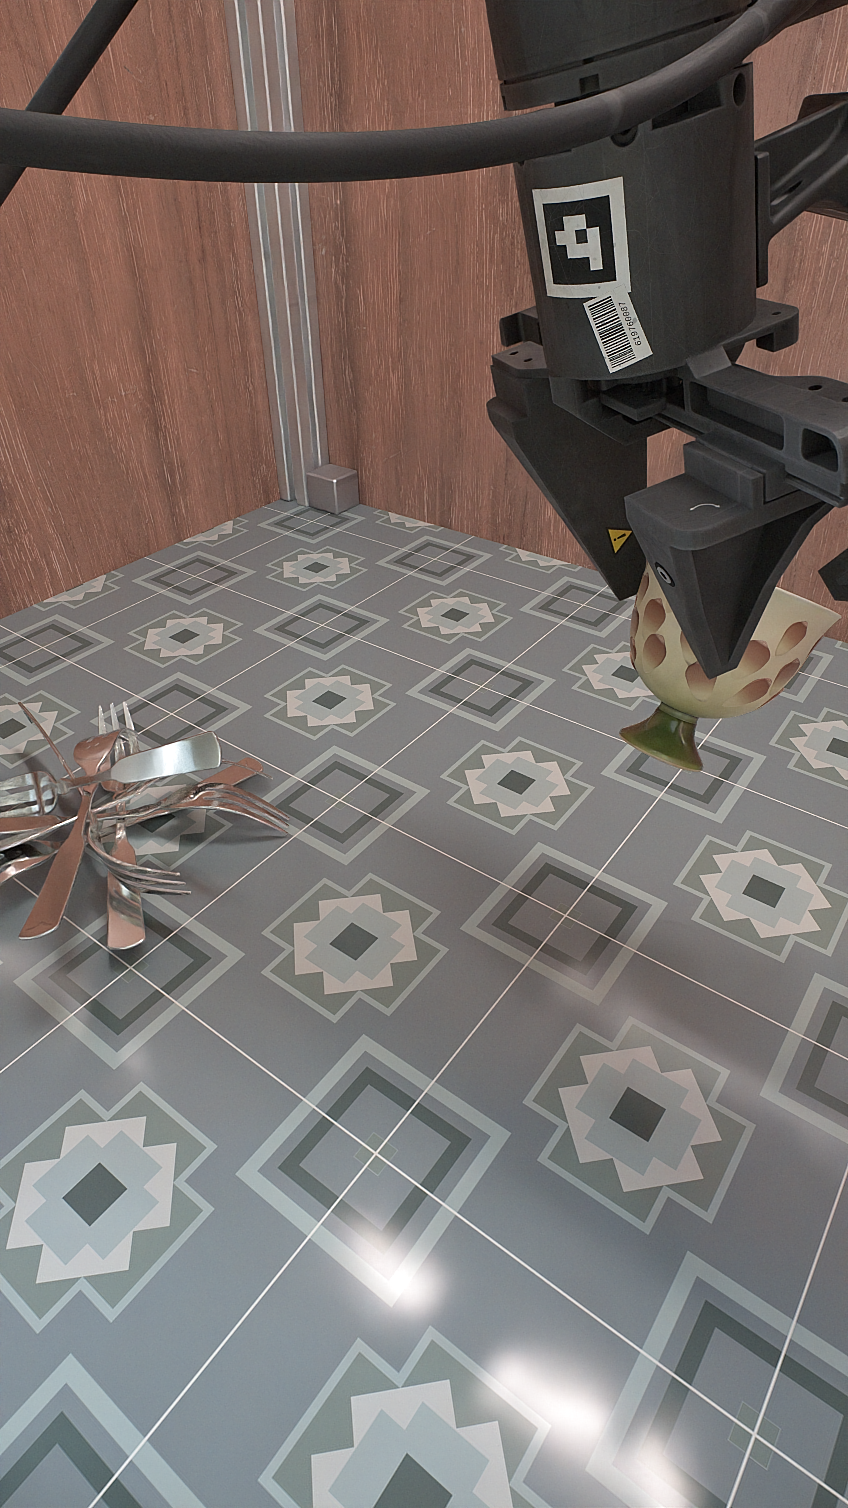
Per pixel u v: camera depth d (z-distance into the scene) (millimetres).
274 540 793
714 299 199
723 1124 334
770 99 495
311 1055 360
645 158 178
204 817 482
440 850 459
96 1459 250
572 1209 308
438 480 790
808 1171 318
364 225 701
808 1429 254
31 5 531
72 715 565
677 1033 367
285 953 404
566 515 290
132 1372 268
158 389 714
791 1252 295
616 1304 283
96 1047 363
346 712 565
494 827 474
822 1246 297
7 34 527
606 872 445
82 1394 263
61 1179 318
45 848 435
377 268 714
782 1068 353
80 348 645
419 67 608
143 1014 377
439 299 694
